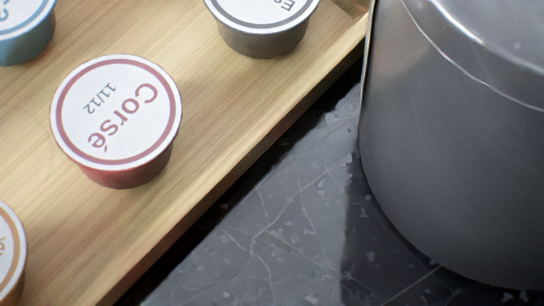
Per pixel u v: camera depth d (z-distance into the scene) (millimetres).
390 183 366
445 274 380
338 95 408
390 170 360
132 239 378
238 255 382
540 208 324
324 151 398
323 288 377
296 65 407
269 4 385
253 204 390
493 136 300
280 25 381
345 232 386
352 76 411
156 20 414
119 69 373
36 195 385
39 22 381
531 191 316
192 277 378
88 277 373
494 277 370
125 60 375
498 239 346
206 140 394
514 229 338
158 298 375
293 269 380
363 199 391
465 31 273
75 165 389
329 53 397
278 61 407
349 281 378
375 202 390
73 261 375
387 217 388
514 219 333
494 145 303
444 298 376
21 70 405
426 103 311
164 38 411
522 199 321
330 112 405
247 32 380
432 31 284
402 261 382
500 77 277
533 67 268
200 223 386
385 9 311
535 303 376
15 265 345
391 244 384
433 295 377
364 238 385
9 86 402
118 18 414
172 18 414
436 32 283
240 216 388
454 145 315
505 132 296
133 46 409
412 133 330
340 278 379
